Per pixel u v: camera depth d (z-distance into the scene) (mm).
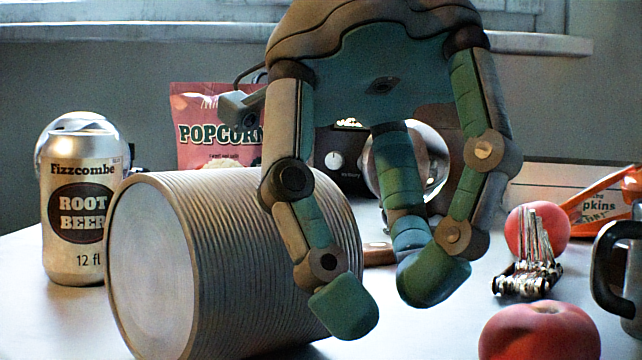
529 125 1167
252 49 1230
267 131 356
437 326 518
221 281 373
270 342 414
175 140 1272
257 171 437
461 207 339
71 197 559
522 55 1156
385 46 357
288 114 355
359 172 1091
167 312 394
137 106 1277
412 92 402
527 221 638
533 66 1155
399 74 382
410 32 361
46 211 568
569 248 795
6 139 1330
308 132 357
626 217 798
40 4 1315
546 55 1139
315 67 372
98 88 1285
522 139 1172
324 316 327
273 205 345
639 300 485
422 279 342
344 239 428
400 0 350
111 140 579
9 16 1329
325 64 371
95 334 470
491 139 337
